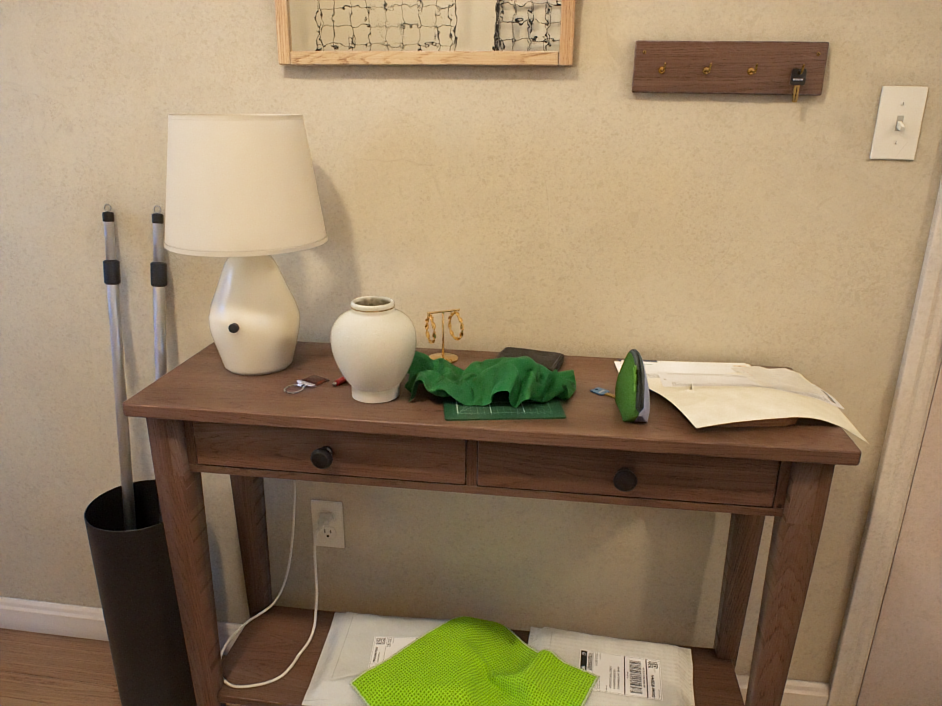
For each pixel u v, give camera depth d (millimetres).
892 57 1120
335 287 1368
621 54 1171
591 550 1482
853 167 1179
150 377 1486
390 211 1306
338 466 1122
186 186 1062
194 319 1429
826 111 1158
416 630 1446
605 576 1497
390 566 1561
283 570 1603
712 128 1189
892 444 1308
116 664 1459
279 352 1208
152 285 1363
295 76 1250
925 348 1249
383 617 1483
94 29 1269
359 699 1299
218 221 1059
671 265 1271
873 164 1174
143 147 1328
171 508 1175
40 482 1614
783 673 1128
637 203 1244
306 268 1363
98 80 1298
